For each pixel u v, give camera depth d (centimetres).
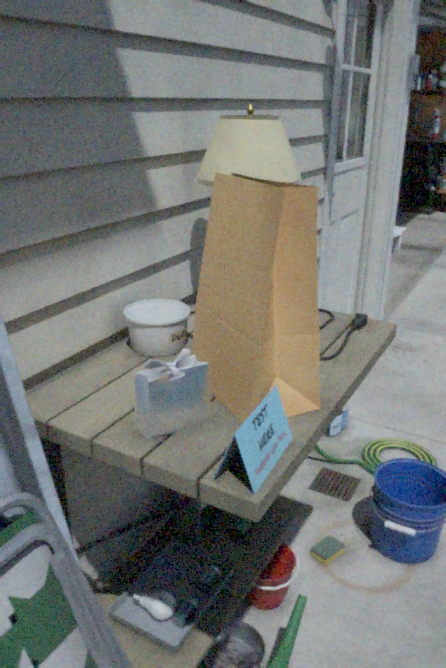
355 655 146.1
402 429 249.4
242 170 114.7
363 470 221.6
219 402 97.3
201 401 90.0
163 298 132.2
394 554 176.1
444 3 429.6
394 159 294.1
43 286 98.7
